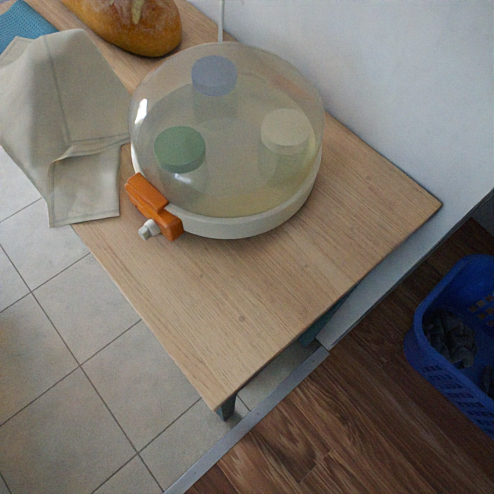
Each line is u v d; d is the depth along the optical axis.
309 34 0.571
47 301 1.372
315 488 1.139
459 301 1.349
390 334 1.342
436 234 0.609
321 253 0.516
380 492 1.137
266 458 1.170
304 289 0.493
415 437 1.203
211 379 0.444
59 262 1.438
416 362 1.233
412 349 1.208
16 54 0.663
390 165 0.582
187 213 0.468
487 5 0.378
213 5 0.705
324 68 0.588
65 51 0.560
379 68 0.513
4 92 0.599
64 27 0.706
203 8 0.734
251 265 0.507
